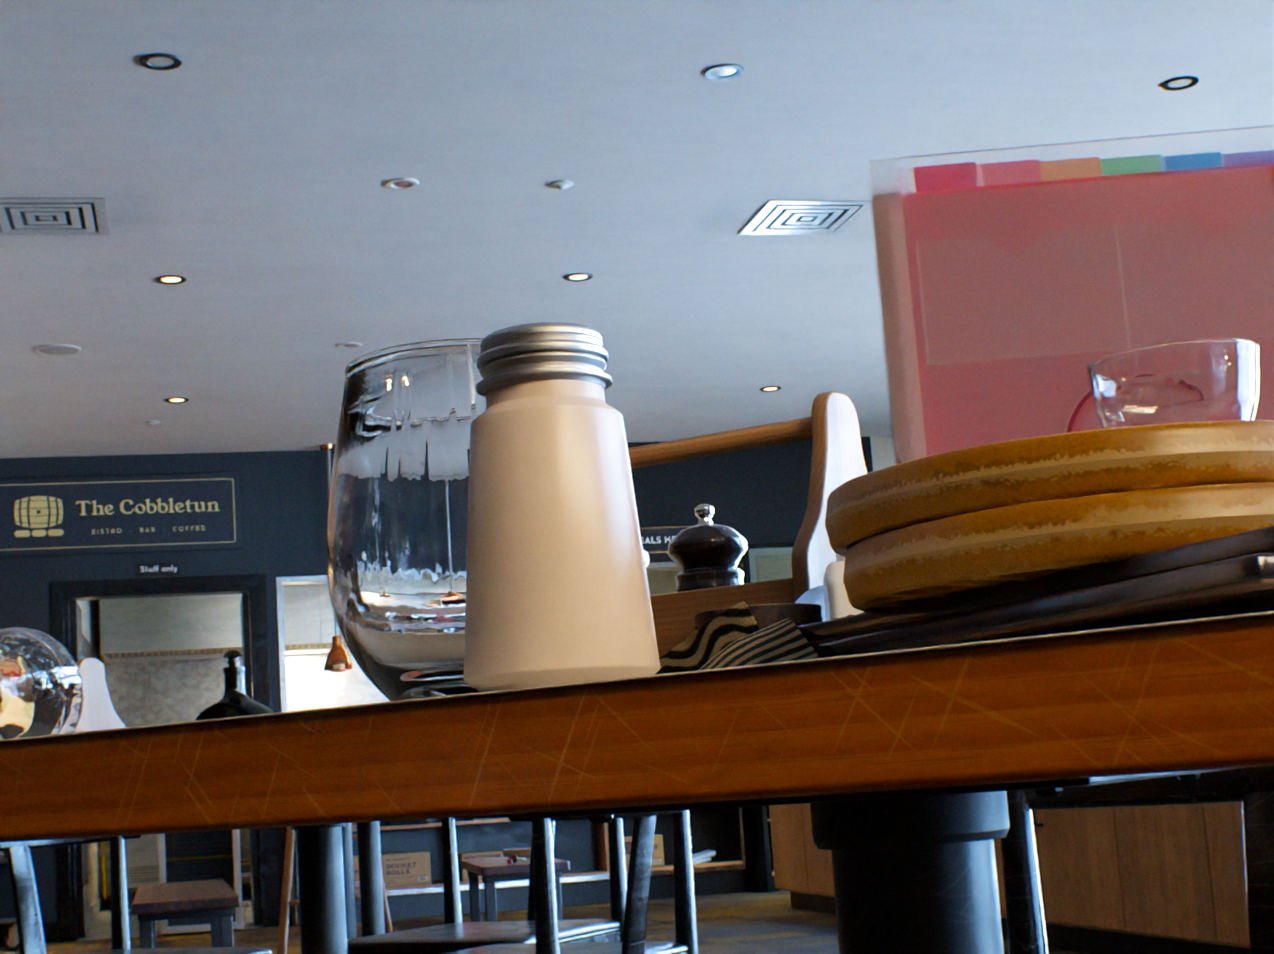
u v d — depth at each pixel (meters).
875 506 0.571
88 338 8.910
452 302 8.708
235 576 11.821
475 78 6.006
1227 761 0.400
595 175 7.038
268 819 0.538
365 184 6.965
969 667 0.432
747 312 9.258
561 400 0.543
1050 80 6.348
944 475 0.549
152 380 9.856
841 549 0.615
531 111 6.331
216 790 0.549
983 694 0.430
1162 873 6.066
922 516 0.556
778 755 0.455
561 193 7.224
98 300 8.271
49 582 11.588
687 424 12.045
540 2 5.457
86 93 5.905
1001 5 5.689
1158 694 0.409
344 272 8.099
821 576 1.230
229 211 7.170
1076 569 0.538
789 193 7.408
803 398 11.459
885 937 0.846
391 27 5.563
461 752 0.505
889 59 6.071
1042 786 0.722
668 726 0.472
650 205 7.447
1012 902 1.521
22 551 11.565
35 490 11.644
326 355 9.567
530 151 6.727
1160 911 6.085
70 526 11.652
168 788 0.559
